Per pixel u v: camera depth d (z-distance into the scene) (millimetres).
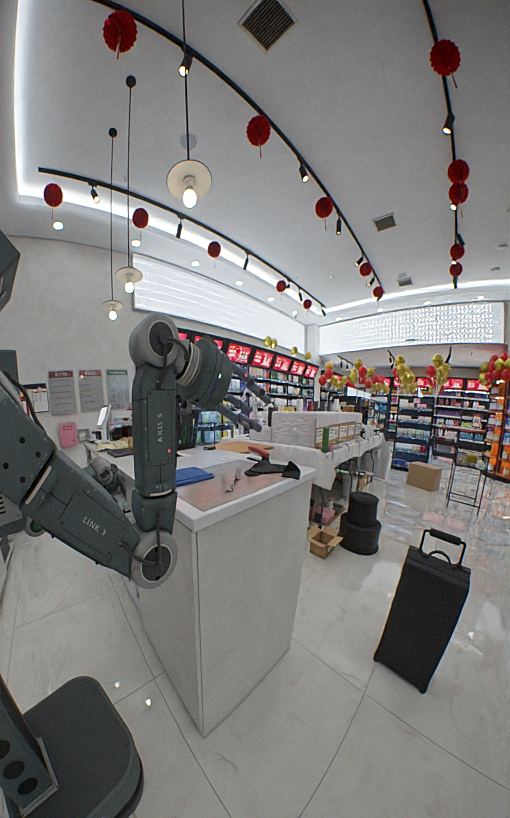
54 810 388
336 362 7668
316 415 2072
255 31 677
